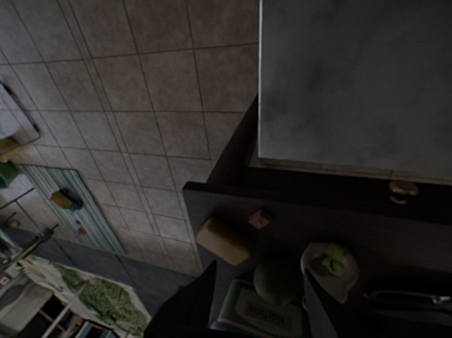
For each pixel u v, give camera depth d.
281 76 0.199
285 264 0.360
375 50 0.168
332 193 0.375
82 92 1.355
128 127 1.399
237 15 0.876
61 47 1.218
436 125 0.183
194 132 1.263
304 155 0.235
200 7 0.900
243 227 0.381
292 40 0.181
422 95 0.175
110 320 4.608
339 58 0.178
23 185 2.340
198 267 2.152
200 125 1.224
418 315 0.345
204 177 1.437
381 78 0.177
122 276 2.964
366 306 0.398
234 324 0.407
